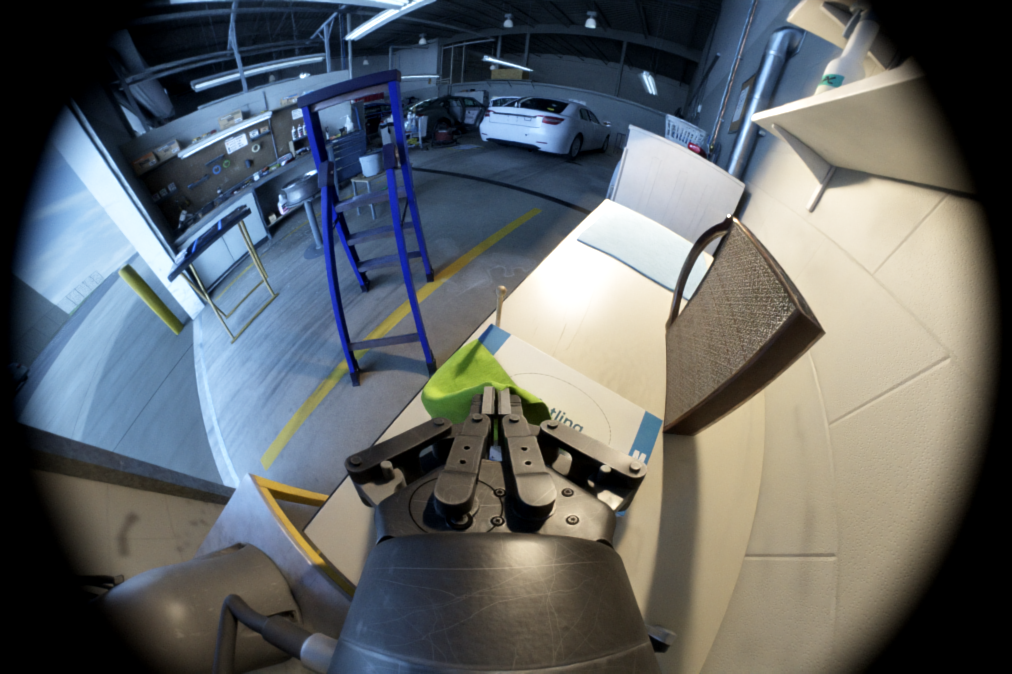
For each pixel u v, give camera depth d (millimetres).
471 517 67
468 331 1478
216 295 1540
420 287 1668
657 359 387
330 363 1268
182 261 584
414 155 4073
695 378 273
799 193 271
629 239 615
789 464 183
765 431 294
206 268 1369
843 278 147
